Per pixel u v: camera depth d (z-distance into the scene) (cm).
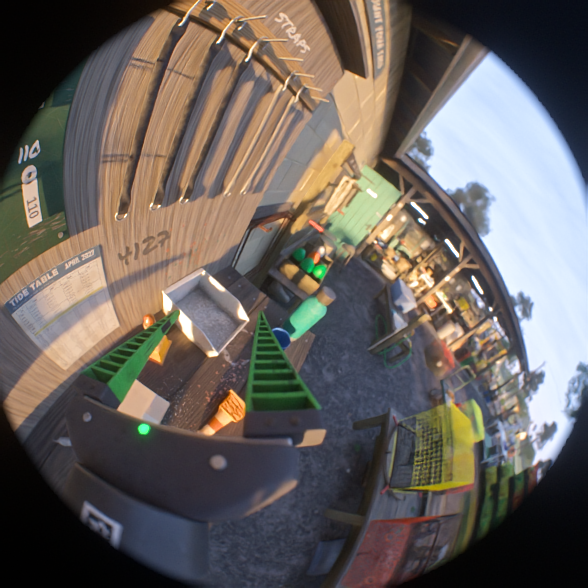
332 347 217.7
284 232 141.4
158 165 21.1
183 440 5.0
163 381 40.6
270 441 6.4
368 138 159.7
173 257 43.5
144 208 24.9
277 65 17.3
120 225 22.0
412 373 278.2
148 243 31.7
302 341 79.3
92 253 18.9
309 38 12.9
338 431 144.3
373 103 86.4
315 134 77.3
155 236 32.5
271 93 25.0
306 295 183.4
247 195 54.4
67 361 18.9
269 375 10.3
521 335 293.5
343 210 350.2
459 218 296.6
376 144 222.2
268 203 102.2
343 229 369.2
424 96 80.8
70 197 9.9
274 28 8.3
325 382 178.0
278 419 7.1
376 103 89.3
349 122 91.5
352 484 105.9
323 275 182.2
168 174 22.7
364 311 319.6
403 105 129.6
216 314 64.8
